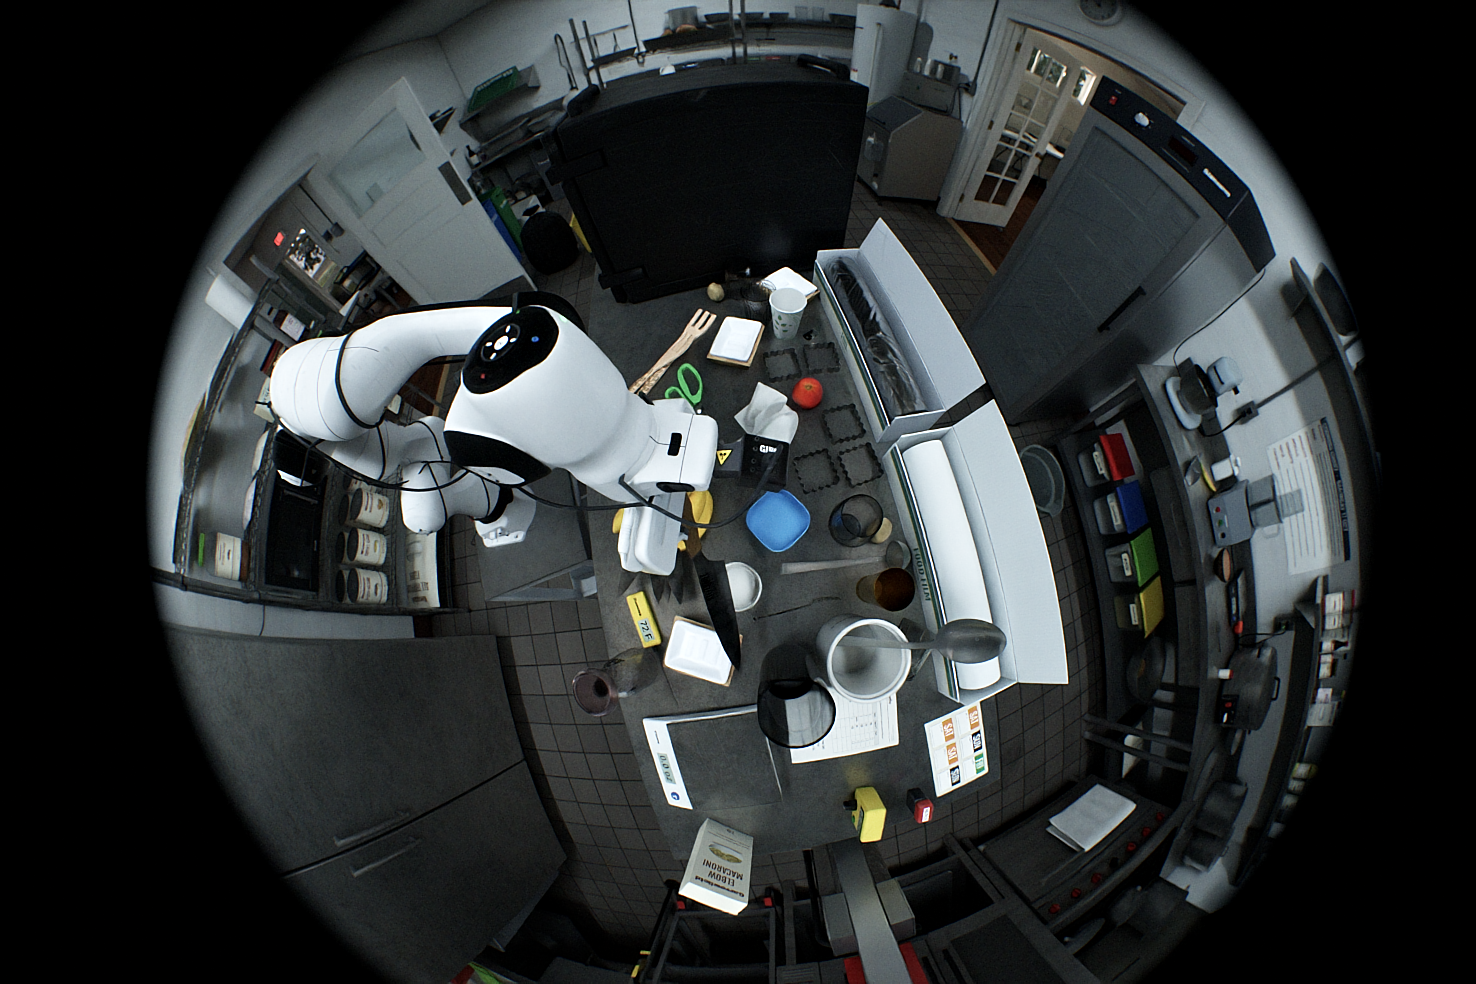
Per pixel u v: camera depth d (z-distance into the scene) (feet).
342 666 1.429
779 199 1.904
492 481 0.810
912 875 2.908
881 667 1.666
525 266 7.076
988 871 2.429
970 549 1.739
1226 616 1.601
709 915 2.804
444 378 6.149
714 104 1.117
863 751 1.745
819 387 2.174
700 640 1.889
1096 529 4.085
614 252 2.031
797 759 1.747
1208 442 2.251
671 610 2.006
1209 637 1.593
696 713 1.801
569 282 6.668
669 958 2.564
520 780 3.348
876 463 2.184
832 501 2.157
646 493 0.953
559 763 4.094
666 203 1.760
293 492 1.519
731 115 1.211
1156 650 3.150
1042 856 2.069
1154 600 3.007
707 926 3.091
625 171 1.429
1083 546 4.816
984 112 3.636
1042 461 4.464
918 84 3.780
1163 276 1.393
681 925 2.594
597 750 4.197
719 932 3.036
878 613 1.975
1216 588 1.736
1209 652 1.539
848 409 2.317
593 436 0.687
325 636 2.079
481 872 1.598
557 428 0.607
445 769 2.189
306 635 1.697
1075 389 3.879
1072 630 4.437
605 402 0.674
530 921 2.106
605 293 2.702
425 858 1.055
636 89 1.134
